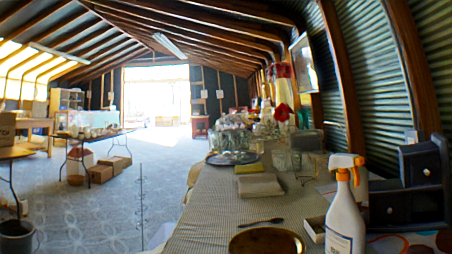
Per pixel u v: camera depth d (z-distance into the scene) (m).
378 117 0.775
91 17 5.355
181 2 2.811
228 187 0.812
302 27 1.786
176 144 5.734
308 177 0.745
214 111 7.065
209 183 0.887
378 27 0.805
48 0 4.238
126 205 2.063
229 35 3.163
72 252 1.114
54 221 1.533
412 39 0.548
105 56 7.684
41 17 4.439
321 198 0.537
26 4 3.875
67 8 4.688
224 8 2.096
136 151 4.938
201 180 0.937
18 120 3.310
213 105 7.161
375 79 0.822
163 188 2.606
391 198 0.294
